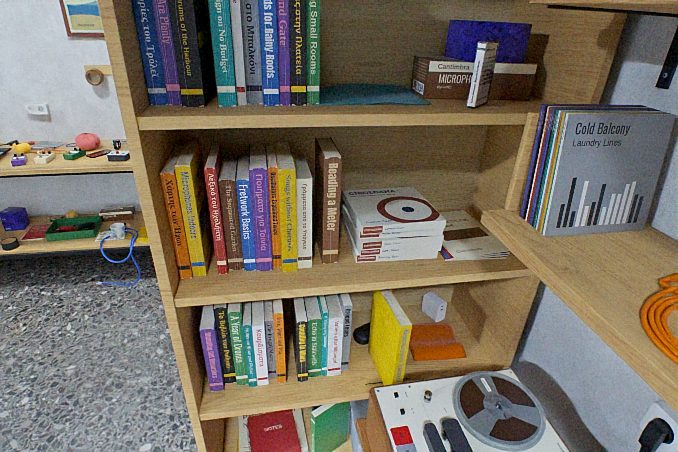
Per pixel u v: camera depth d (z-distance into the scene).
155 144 0.680
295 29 0.624
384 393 0.826
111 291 2.650
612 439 0.763
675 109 0.609
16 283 2.684
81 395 1.934
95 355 2.161
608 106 0.611
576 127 0.554
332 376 1.022
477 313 1.139
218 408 0.928
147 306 2.532
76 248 2.560
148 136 0.640
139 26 0.598
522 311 0.933
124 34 0.546
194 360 0.901
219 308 0.876
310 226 0.805
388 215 0.863
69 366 2.087
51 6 2.356
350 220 0.922
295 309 0.943
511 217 0.669
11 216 2.653
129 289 2.675
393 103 0.711
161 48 0.614
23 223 2.726
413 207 0.902
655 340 0.412
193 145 0.802
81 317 2.419
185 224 0.754
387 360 0.955
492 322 1.063
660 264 0.553
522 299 0.930
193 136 0.908
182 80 0.628
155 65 0.627
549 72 0.796
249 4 0.608
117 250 2.601
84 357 2.145
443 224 0.856
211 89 0.754
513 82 0.779
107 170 2.304
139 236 2.702
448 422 0.744
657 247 0.595
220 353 0.940
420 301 1.282
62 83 2.564
